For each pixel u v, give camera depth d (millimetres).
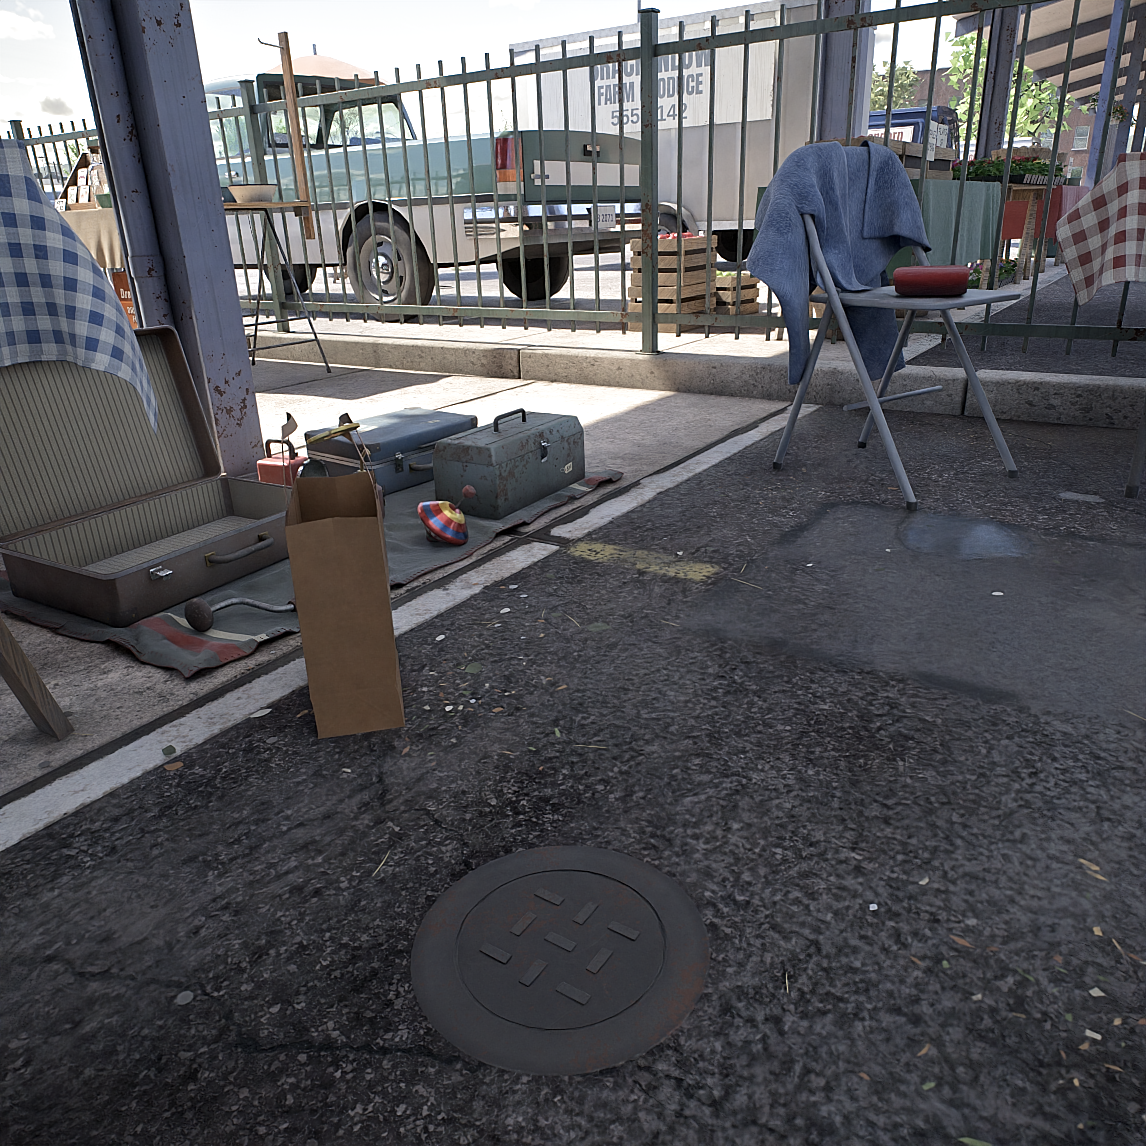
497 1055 752
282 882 962
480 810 1067
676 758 1154
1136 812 1021
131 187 2235
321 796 1104
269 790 1120
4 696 1375
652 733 1212
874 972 821
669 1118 696
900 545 1847
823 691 1301
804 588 1656
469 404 3427
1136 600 1556
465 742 1207
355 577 1166
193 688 1378
